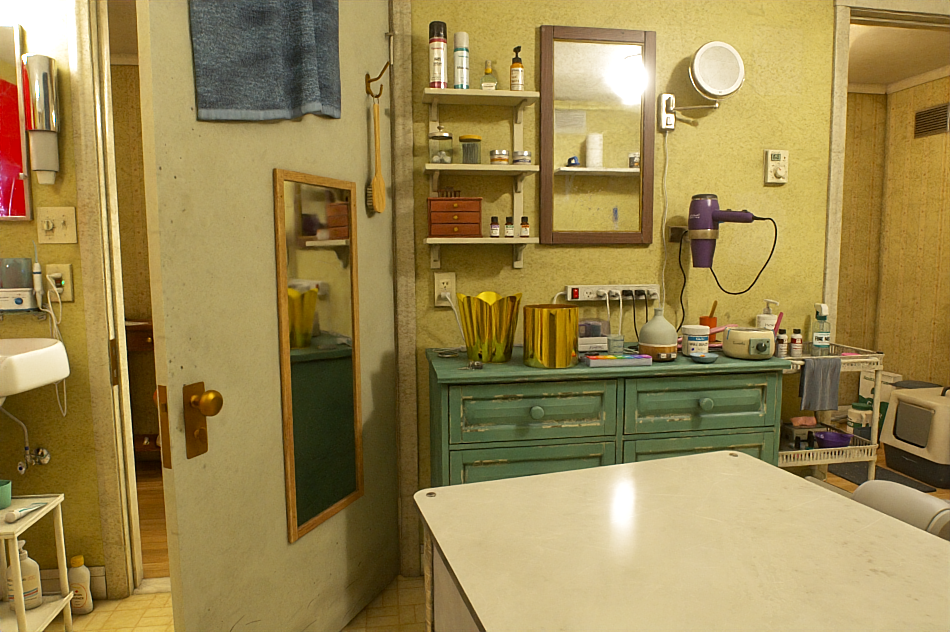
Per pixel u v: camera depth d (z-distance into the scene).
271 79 1.416
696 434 1.773
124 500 1.993
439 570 0.629
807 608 0.452
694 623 0.437
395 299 2.063
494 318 1.741
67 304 1.890
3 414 1.893
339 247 1.733
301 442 1.603
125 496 2.001
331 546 1.753
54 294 1.867
